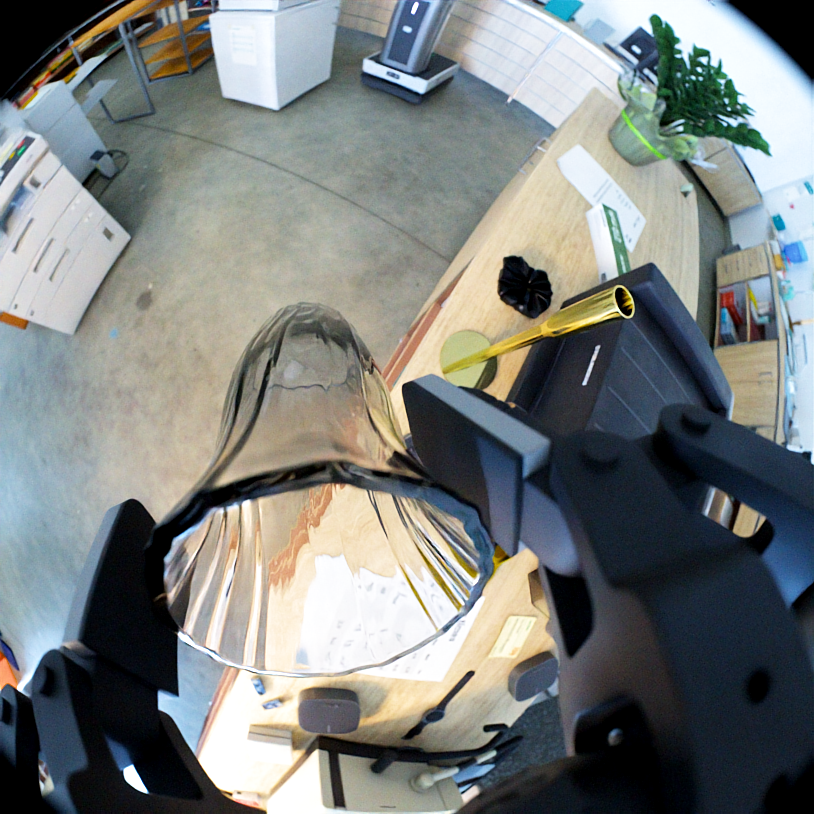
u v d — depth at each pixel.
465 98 1.490
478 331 0.485
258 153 1.181
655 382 0.349
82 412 1.001
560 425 0.356
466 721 0.508
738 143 0.278
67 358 0.953
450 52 1.238
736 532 1.325
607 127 0.614
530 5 0.613
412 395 0.064
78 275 0.783
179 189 1.077
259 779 0.379
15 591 0.713
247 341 1.242
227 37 0.530
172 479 1.158
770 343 1.450
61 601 0.888
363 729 0.448
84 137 0.540
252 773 0.376
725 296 2.104
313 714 0.393
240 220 1.194
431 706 0.484
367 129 1.330
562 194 0.539
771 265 1.442
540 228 0.519
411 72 1.107
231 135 1.120
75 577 0.949
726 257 2.087
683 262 0.678
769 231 1.817
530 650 0.538
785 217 1.472
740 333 2.286
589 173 0.566
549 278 0.523
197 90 0.978
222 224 1.171
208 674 1.168
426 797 0.327
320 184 1.287
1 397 0.755
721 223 2.665
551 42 0.850
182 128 1.011
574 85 1.127
